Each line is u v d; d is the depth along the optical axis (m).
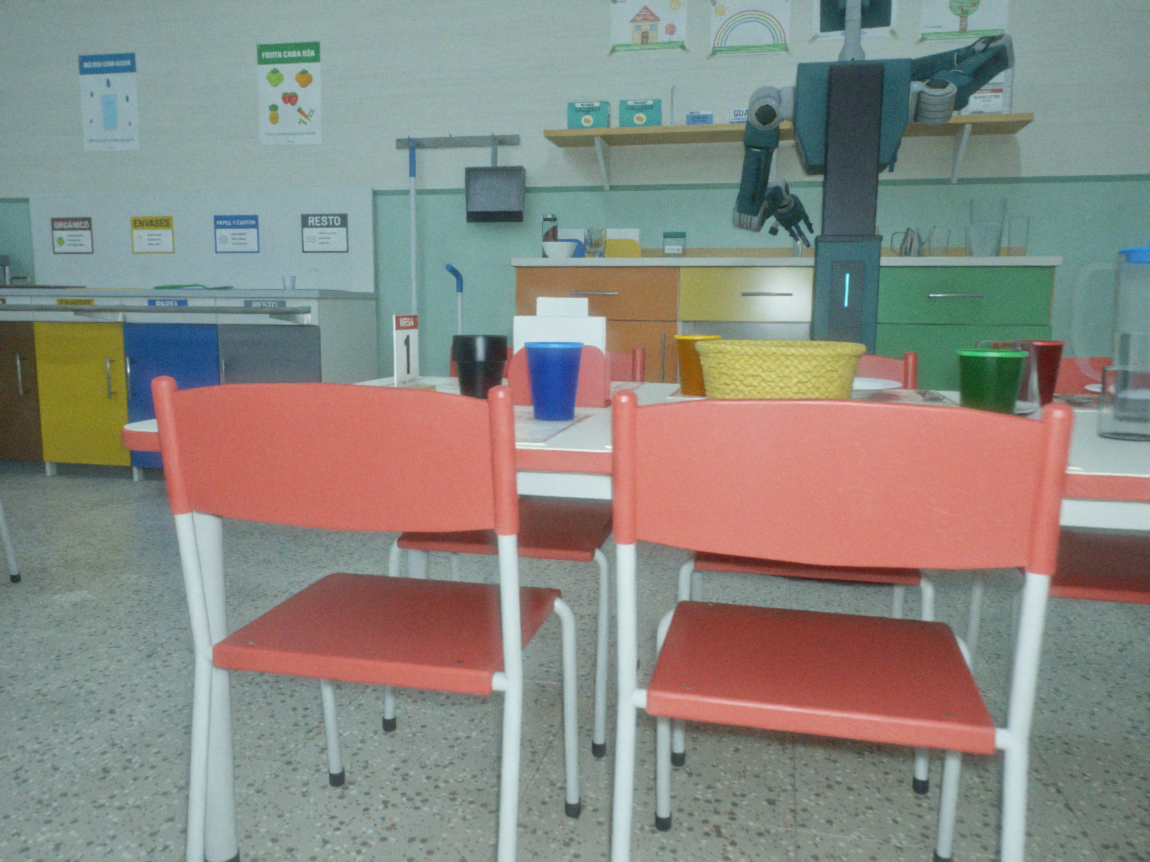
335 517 0.937
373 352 3.830
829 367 1.134
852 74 2.251
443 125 3.691
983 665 1.846
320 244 3.835
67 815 1.279
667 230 3.546
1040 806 1.324
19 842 1.214
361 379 3.730
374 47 3.712
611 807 1.312
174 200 3.962
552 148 3.604
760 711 0.870
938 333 2.924
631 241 3.410
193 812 1.017
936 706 0.868
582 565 2.530
